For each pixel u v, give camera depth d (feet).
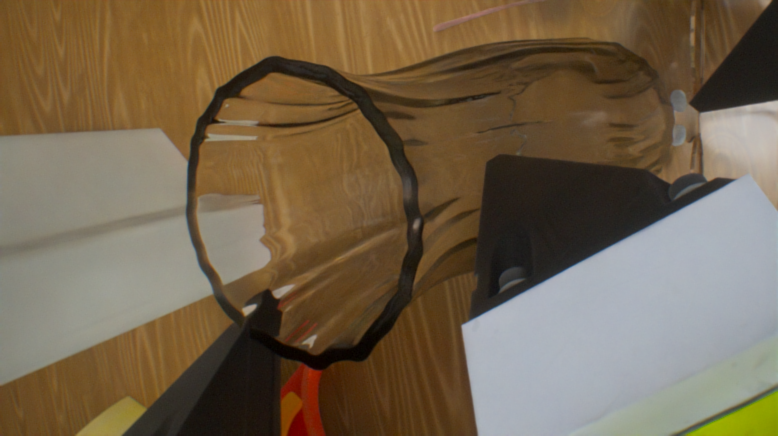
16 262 0.817
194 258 1.151
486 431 0.254
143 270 1.032
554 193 0.374
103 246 0.957
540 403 0.249
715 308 0.235
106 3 1.454
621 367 0.240
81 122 1.480
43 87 1.508
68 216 1.040
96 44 1.464
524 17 1.206
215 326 1.396
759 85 0.514
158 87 1.422
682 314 0.241
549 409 0.245
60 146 1.146
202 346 1.406
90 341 0.921
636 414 0.233
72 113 1.486
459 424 1.256
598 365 0.246
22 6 1.522
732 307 0.232
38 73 1.512
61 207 1.043
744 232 0.249
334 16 1.308
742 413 0.233
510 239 0.364
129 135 1.321
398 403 1.289
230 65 1.373
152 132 1.388
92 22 1.466
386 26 1.279
